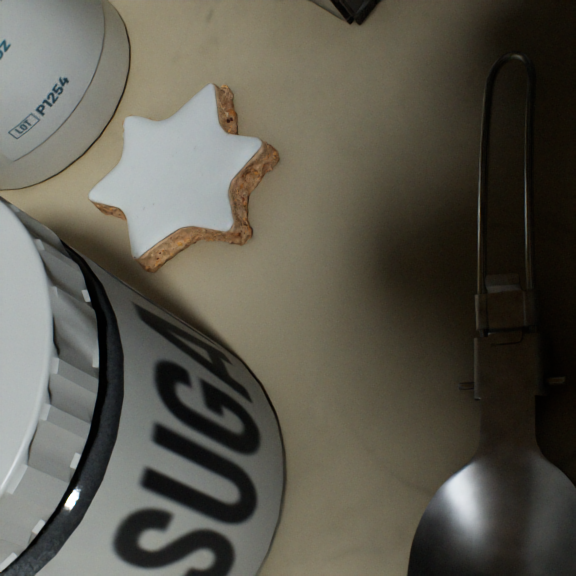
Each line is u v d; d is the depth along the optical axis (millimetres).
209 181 352
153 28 395
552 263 313
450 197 331
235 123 366
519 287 302
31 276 251
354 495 314
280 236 349
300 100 362
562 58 331
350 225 341
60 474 248
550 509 289
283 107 363
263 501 309
